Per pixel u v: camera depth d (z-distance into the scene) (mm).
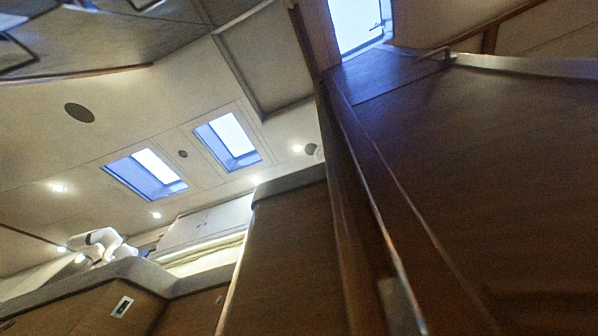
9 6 508
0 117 1822
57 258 2936
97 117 1799
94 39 779
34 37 650
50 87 1674
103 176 2157
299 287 407
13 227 2562
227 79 1598
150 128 1849
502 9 1532
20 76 906
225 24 1400
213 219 2109
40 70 904
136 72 1586
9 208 2394
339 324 337
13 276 3011
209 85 1626
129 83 1633
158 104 1722
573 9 1563
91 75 1164
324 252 443
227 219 2005
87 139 1921
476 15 1540
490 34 1570
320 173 662
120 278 964
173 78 1602
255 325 389
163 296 1086
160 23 867
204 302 1001
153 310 1046
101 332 884
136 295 1001
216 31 1472
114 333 914
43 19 580
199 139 1912
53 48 748
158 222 2597
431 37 1599
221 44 1566
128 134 1886
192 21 1017
